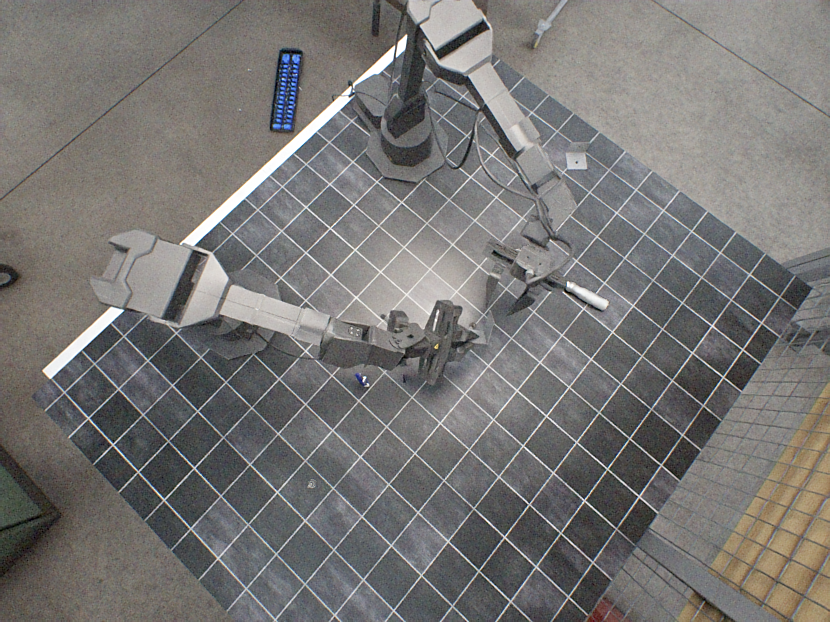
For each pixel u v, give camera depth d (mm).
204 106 1762
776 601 685
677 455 788
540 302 852
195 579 1366
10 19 1849
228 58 1817
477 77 512
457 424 796
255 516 756
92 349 820
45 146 1711
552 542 752
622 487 774
